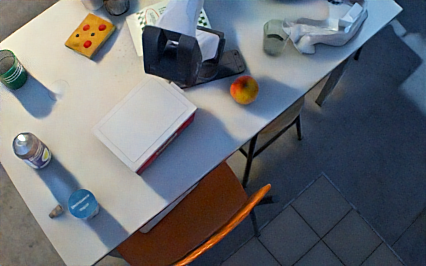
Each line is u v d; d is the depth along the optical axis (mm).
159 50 680
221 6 1148
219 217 1221
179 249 1189
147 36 653
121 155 919
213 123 1024
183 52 653
